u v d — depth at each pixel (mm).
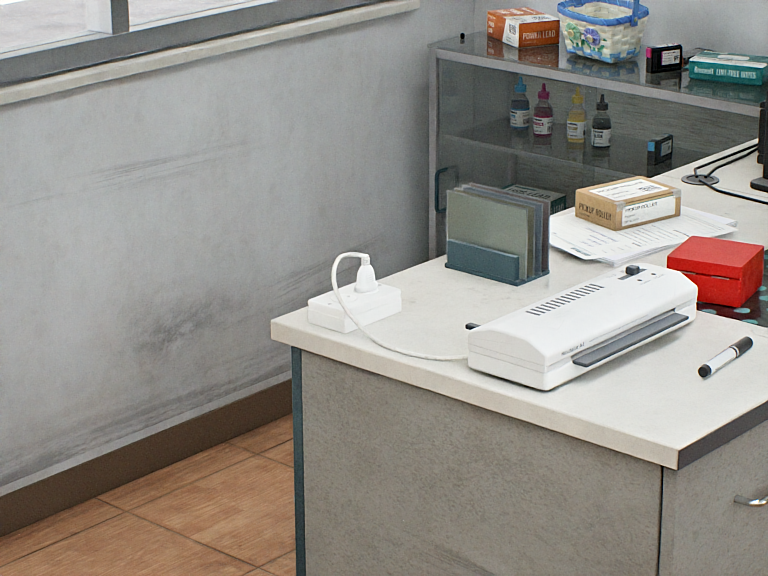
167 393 4410
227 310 4500
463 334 2692
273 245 4570
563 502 2484
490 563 2598
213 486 4350
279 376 4686
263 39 4346
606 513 2441
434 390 2572
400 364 2602
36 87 3890
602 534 2454
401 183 4876
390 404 2648
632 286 2659
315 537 2820
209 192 4372
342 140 4673
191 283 4392
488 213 2894
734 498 2478
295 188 4584
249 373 4603
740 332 2694
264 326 4607
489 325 2531
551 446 2474
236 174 4425
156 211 4262
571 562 2501
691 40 4535
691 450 2347
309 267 4683
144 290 4286
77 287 4136
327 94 4597
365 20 4590
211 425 4531
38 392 4117
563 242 3041
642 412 2430
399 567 2718
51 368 4130
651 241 3048
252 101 4413
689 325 2721
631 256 2985
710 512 2439
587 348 2546
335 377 2707
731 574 2518
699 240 2878
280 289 4621
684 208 3208
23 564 3999
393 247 4907
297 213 4609
